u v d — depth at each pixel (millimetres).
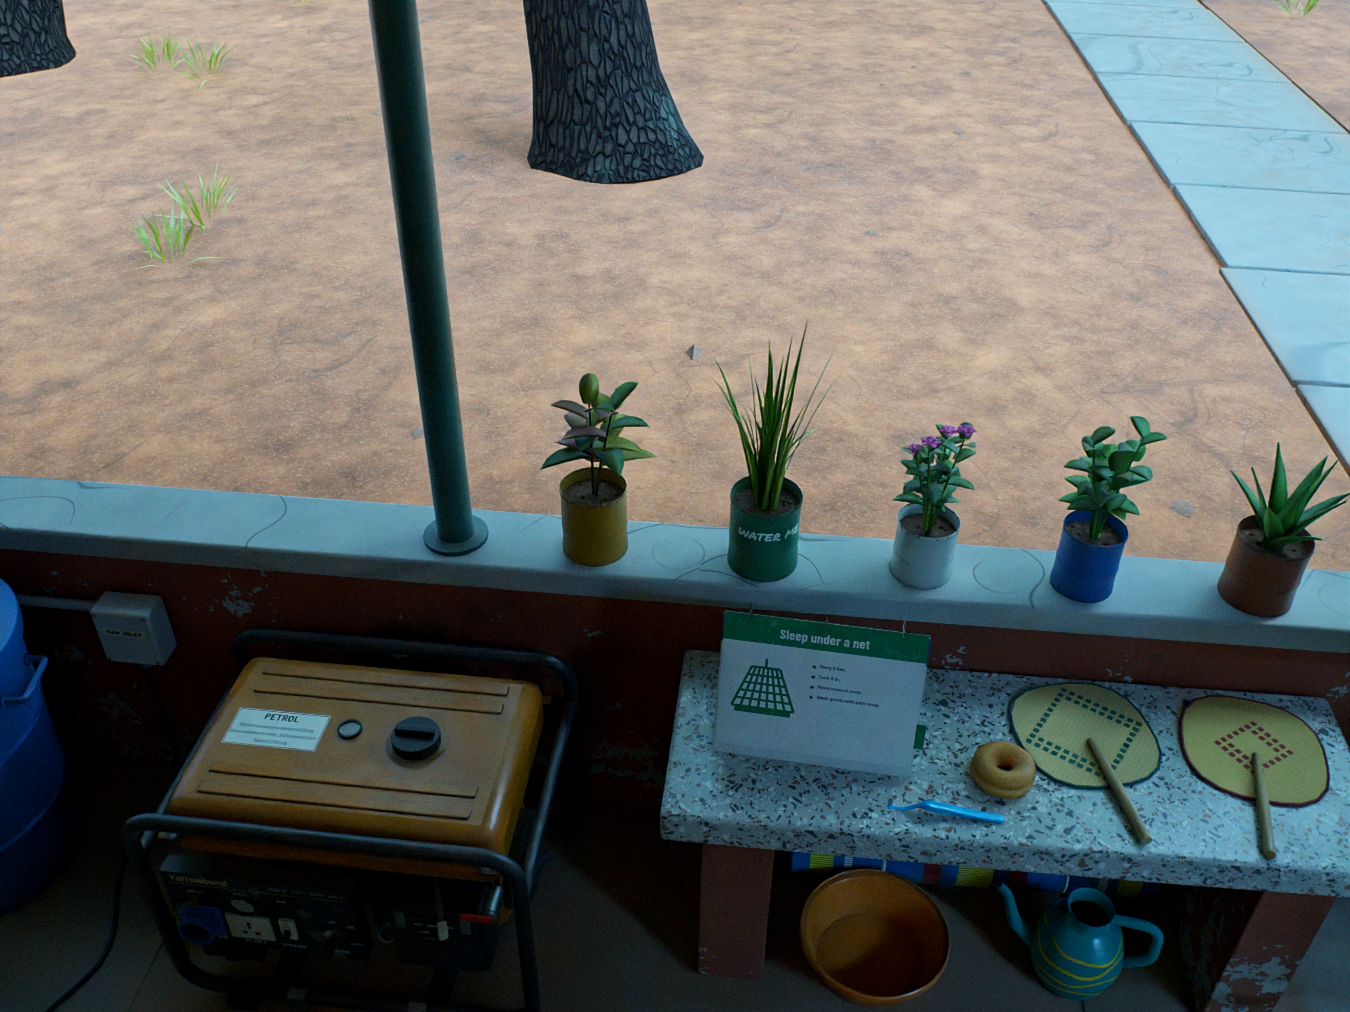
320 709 1846
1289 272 4297
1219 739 1803
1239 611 1846
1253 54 6848
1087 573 1829
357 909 1759
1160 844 1646
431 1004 1849
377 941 2006
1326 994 1924
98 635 2143
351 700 1861
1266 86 6298
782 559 1881
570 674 1940
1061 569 1862
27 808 1978
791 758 1769
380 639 1955
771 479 1836
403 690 1882
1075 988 1878
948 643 1925
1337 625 1819
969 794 1721
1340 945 2000
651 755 2159
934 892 2096
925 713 1855
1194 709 1856
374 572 1962
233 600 2051
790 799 1712
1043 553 1966
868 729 1728
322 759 1761
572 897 2084
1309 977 1950
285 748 1777
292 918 1778
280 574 2002
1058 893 2093
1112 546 1795
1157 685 1928
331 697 1864
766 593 1894
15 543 2018
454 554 1948
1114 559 1817
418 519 2032
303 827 1674
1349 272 4309
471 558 1945
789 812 1693
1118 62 6633
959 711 1859
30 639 2171
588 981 1948
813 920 1990
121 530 2000
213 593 2046
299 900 1747
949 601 1866
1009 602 1862
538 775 2226
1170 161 5271
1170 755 1783
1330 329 3921
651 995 1928
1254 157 5338
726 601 1912
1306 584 1901
